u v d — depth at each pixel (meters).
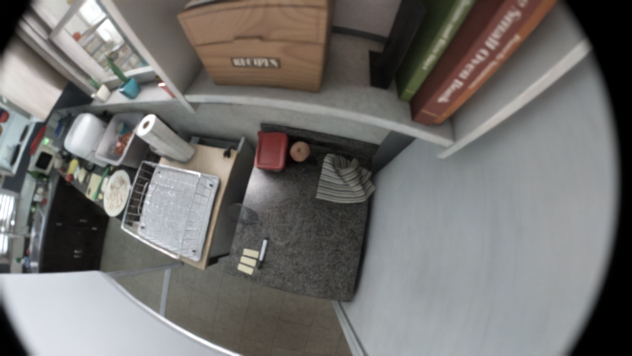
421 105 0.183
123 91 0.460
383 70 0.239
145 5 0.106
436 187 0.303
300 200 0.672
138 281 1.342
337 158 0.671
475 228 0.181
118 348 0.260
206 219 0.652
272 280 0.584
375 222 0.612
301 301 1.323
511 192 0.129
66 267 0.835
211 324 1.244
